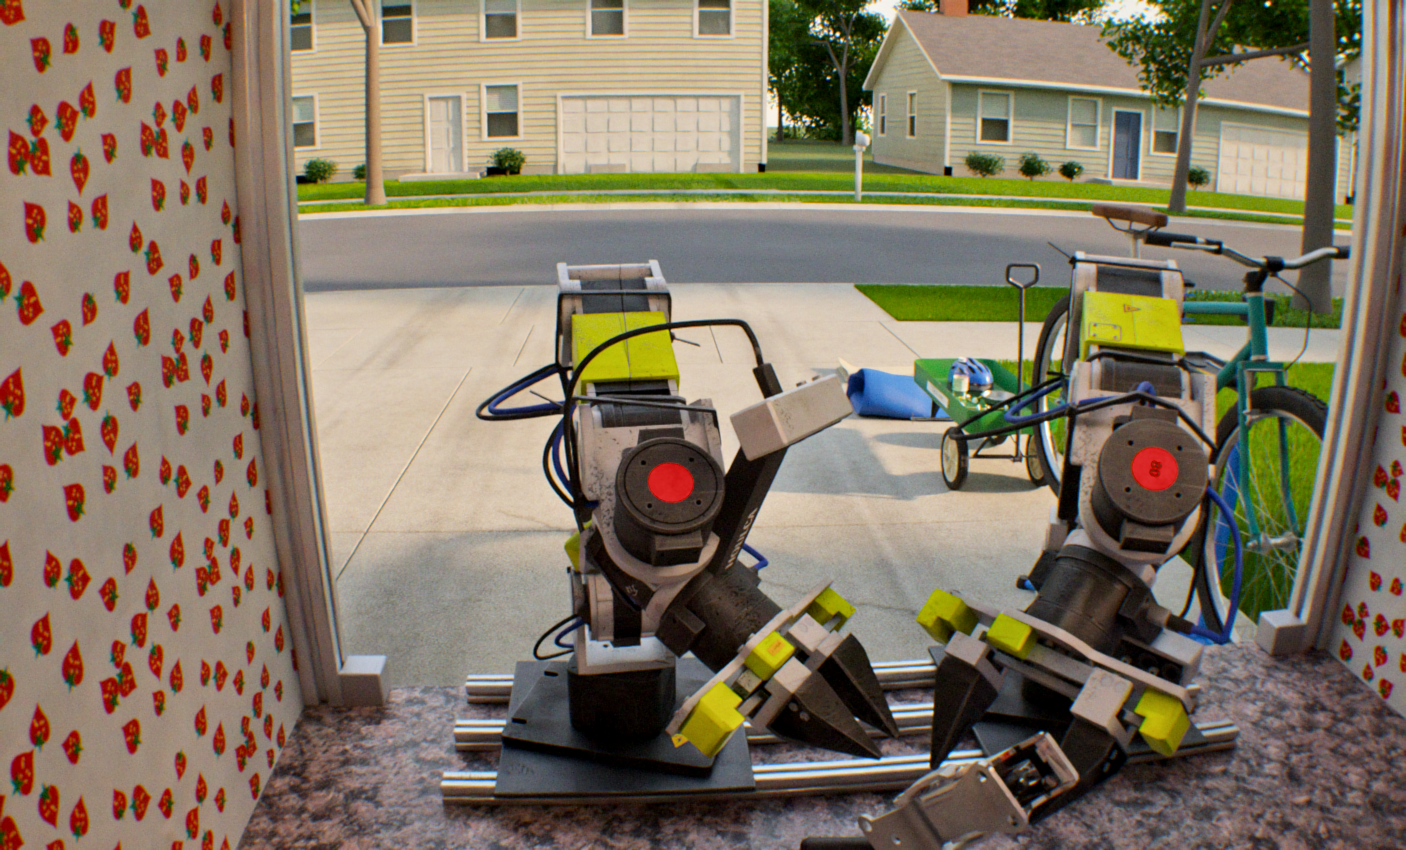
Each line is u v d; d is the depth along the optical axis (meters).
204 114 0.672
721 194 18.858
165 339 0.622
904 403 4.812
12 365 0.435
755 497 0.541
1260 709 0.856
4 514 0.425
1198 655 0.592
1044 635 0.515
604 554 0.573
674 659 0.838
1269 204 23.849
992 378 4.277
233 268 0.745
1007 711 0.826
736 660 0.532
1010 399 0.716
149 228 0.593
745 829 0.738
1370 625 0.878
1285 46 18.487
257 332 0.780
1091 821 0.726
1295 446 4.379
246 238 0.757
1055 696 0.832
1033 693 0.835
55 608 0.470
